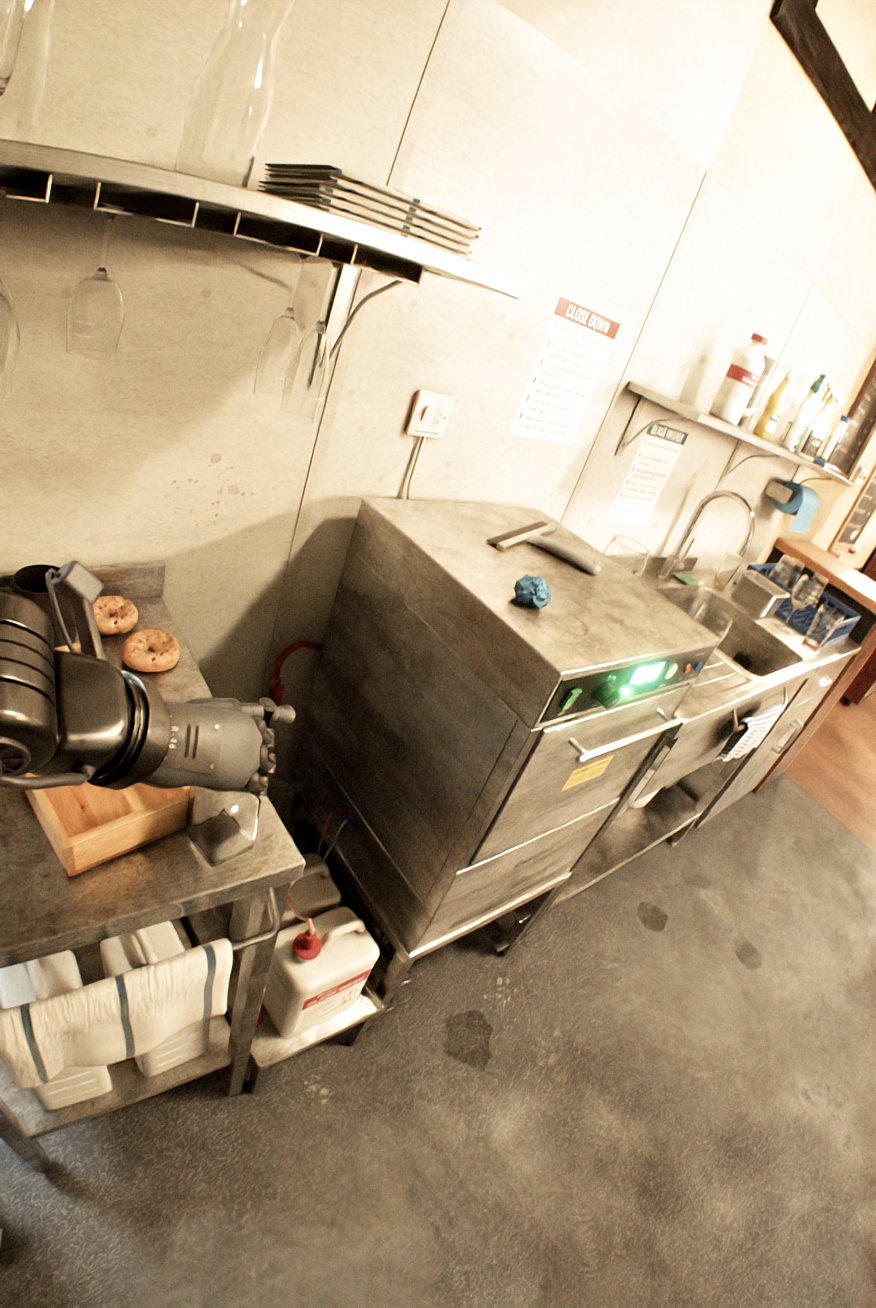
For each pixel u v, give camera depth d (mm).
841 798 3003
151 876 582
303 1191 1008
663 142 967
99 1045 554
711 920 2000
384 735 1119
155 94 542
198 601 1057
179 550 973
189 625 1076
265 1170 1020
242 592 1104
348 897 1404
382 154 744
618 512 1654
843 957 2010
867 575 3898
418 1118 1211
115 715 288
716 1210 1152
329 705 1264
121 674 304
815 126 1135
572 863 1419
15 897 503
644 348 1314
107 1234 813
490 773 915
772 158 1138
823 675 2035
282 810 1589
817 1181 1247
